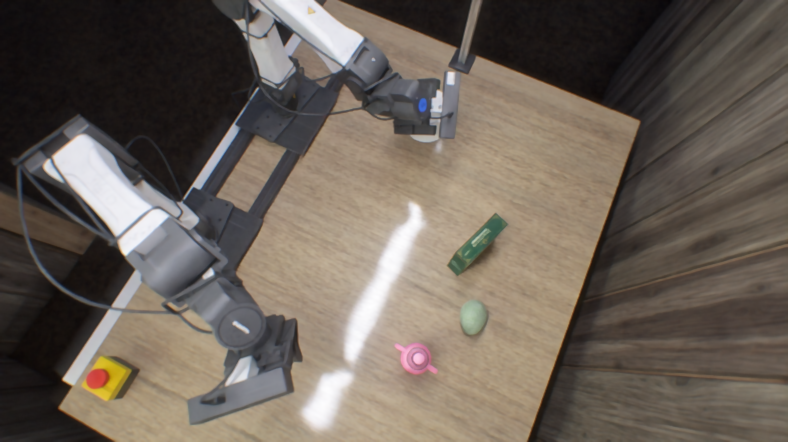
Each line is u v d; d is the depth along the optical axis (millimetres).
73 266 1770
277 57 860
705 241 736
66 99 2021
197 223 837
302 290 988
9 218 1423
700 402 582
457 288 992
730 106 863
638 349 787
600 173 1078
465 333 962
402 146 1097
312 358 945
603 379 859
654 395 683
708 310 651
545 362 945
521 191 1062
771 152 672
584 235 1030
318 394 923
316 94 1098
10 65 2074
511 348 953
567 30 2150
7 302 1556
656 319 775
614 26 2159
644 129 1287
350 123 1115
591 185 1068
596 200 1056
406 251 1016
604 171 1079
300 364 941
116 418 908
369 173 1074
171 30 2138
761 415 485
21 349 1691
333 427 905
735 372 548
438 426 906
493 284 995
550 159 1088
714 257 693
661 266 838
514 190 1063
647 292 848
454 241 1024
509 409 917
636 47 1823
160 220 498
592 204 1053
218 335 464
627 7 2194
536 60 2097
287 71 915
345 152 1091
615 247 1096
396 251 1016
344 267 1005
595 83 2061
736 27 991
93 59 2086
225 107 2013
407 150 1094
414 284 994
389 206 1049
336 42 699
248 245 1019
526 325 968
